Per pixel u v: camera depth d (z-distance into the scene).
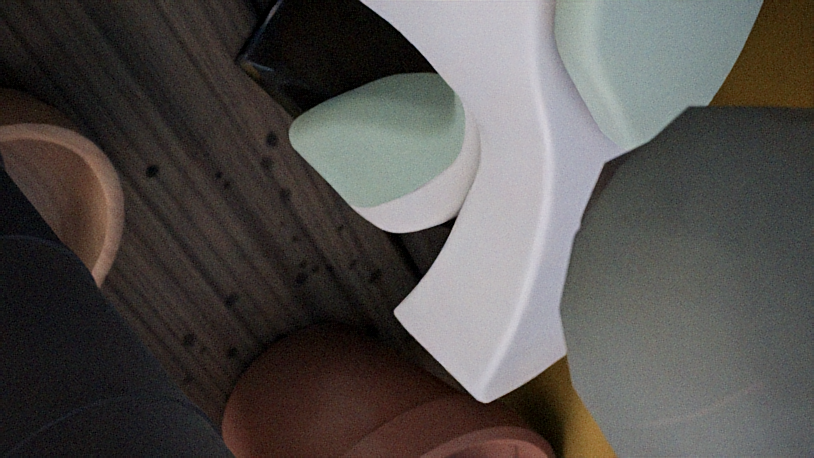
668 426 0.052
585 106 0.257
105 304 0.259
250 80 0.505
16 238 0.262
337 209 0.557
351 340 0.571
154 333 0.540
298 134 0.343
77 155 0.458
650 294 0.052
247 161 0.522
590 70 0.238
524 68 0.248
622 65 0.238
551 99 0.252
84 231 0.468
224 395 0.575
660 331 0.051
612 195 0.055
